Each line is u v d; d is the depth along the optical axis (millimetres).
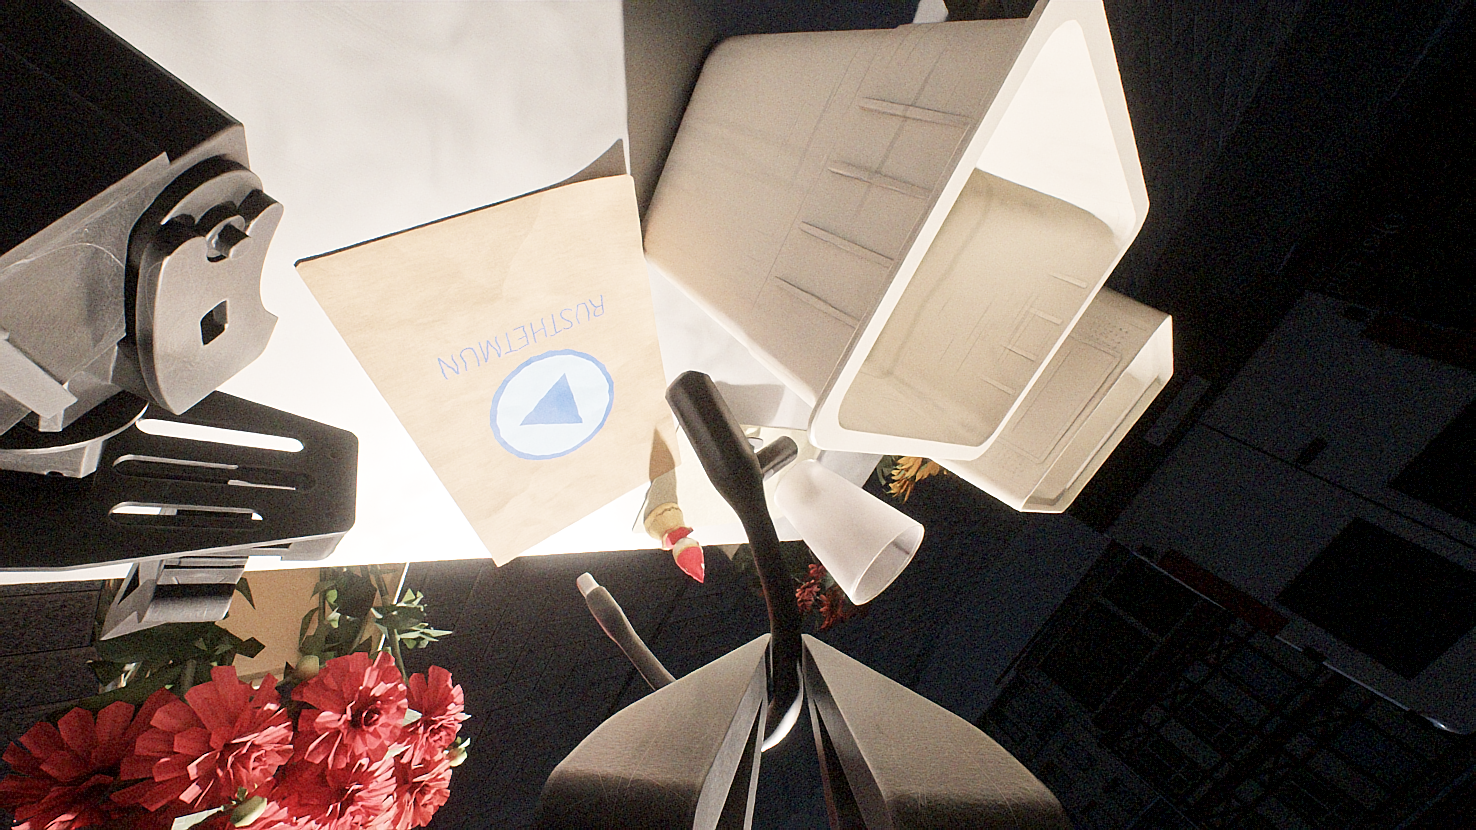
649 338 443
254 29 226
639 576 1562
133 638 432
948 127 214
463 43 271
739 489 122
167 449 156
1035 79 244
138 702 433
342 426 334
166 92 83
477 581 1182
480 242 324
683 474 570
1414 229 6434
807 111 272
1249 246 4585
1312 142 3920
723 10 340
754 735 108
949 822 57
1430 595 2897
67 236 73
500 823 1856
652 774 65
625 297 406
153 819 369
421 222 301
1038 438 462
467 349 355
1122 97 250
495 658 1363
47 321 80
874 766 67
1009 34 202
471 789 1625
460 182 302
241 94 234
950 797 60
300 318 291
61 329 84
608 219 361
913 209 222
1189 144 2413
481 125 294
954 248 435
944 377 436
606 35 308
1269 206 4203
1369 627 3031
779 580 120
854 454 806
